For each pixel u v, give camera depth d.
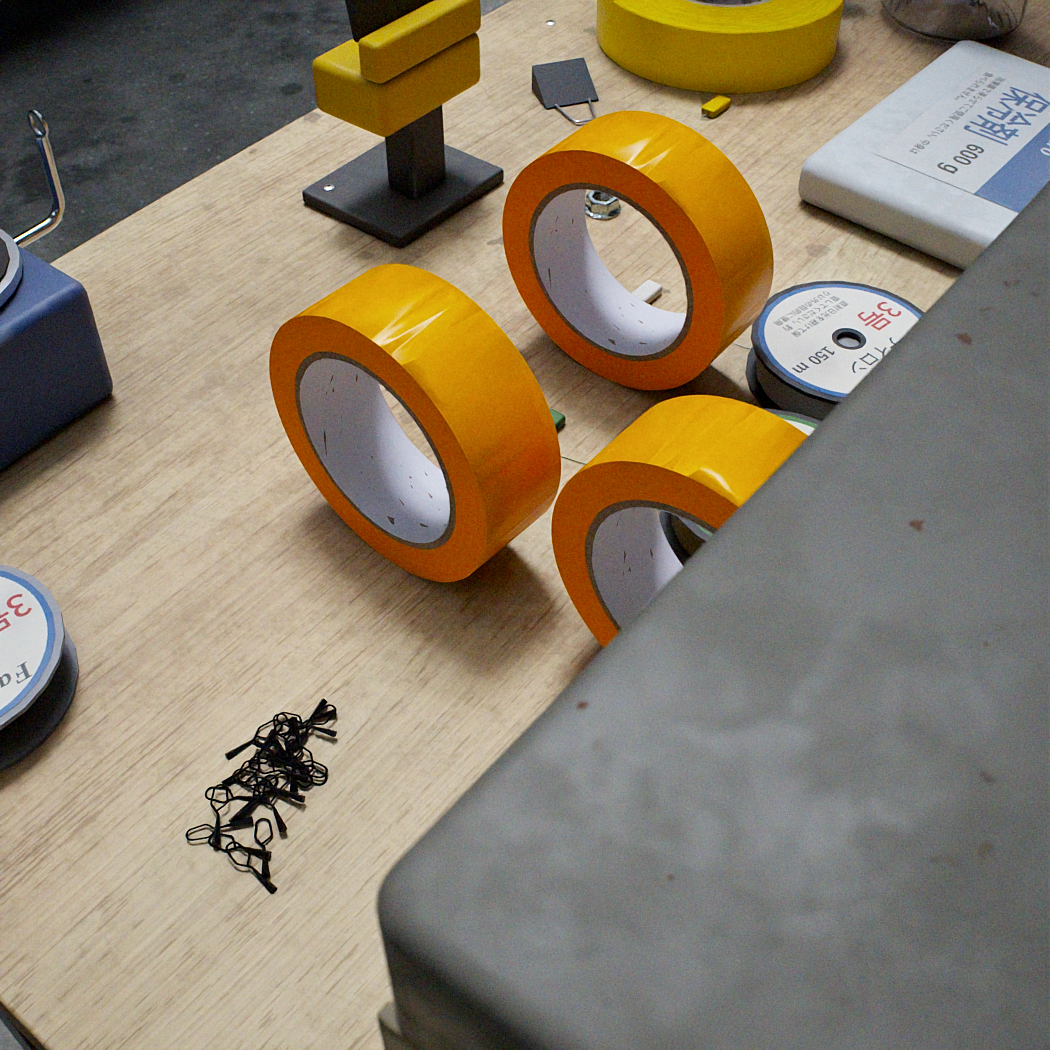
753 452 0.392
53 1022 0.387
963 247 0.622
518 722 0.461
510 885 0.155
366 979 0.397
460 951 0.150
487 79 0.766
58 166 2.086
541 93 0.742
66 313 0.532
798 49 0.742
